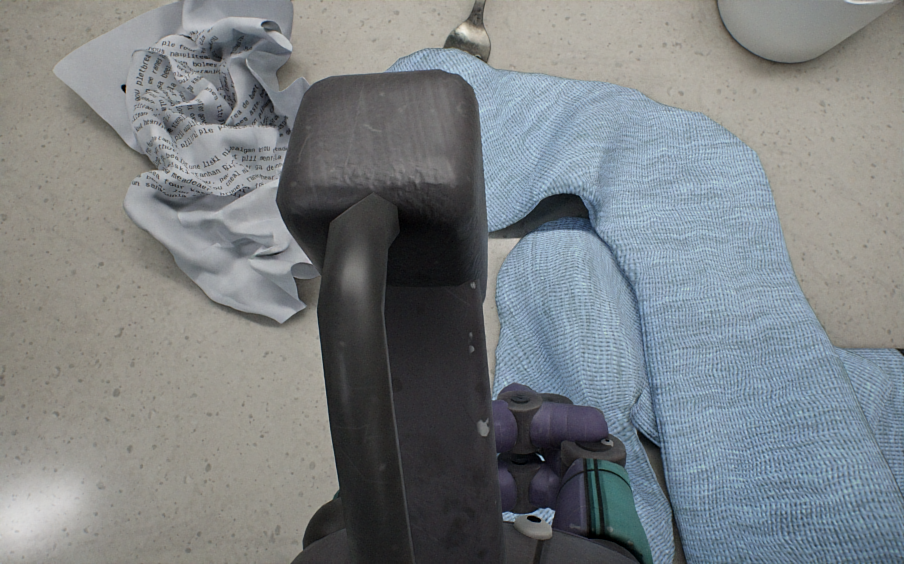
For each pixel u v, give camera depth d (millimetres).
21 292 243
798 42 255
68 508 225
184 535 225
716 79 273
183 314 243
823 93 274
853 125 270
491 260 252
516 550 59
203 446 232
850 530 185
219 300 236
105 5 272
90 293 243
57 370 236
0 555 221
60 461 229
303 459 232
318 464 232
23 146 256
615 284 236
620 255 238
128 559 222
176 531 225
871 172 266
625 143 243
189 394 236
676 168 254
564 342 209
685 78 273
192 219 225
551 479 109
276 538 225
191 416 234
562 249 230
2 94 261
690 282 235
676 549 229
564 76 271
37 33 268
